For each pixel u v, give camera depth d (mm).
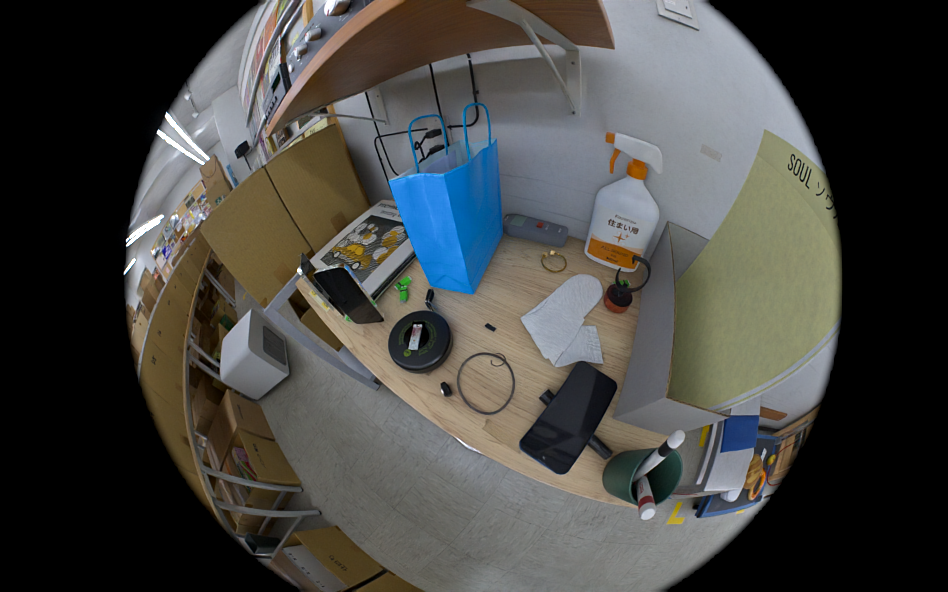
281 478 478
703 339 193
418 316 351
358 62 139
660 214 322
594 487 174
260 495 288
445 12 74
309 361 1133
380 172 680
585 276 393
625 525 395
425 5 56
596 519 470
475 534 507
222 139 920
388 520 537
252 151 1478
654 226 297
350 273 285
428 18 80
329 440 803
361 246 508
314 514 430
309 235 534
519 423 252
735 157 148
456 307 387
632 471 128
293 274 519
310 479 617
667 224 281
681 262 311
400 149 555
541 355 312
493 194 385
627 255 358
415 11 62
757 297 107
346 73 163
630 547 281
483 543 470
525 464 214
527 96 304
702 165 207
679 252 302
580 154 340
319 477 640
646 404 161
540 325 331
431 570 339
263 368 851
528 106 319
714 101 115
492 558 404
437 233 320
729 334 142
